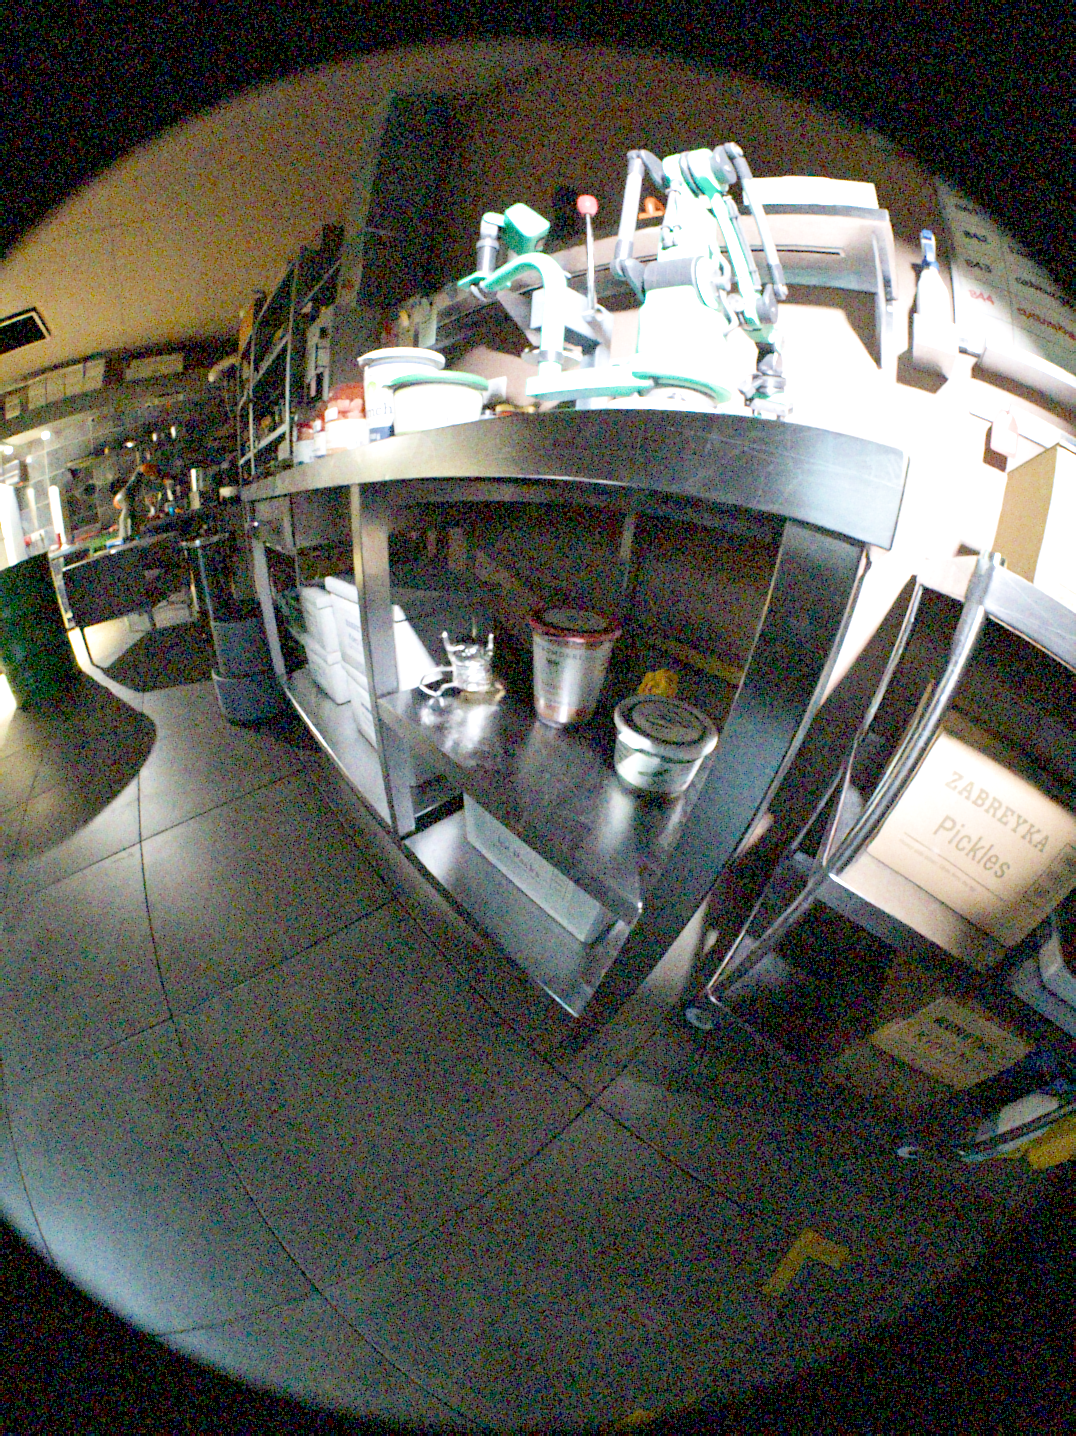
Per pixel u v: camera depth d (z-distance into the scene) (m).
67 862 0.722
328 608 1.002
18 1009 0.336
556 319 0.308
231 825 0.978
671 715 0.441
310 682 1.281
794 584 0.156
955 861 0.295
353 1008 0.639
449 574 0.855
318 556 1.439
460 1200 0.364
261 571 1.096
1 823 0.724
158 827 0.919
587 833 0.392
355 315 0.845
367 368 0.372
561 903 0.602
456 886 0.689
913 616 0.471
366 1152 0.414
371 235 0.664
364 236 0.655
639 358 0.263
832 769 0.739
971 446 0.292
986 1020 0.250
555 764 0.480
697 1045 0.601
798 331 0.410
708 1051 0.587
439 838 0.779
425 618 0.707
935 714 0.229
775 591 0.164
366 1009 0.642
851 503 0.113
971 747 0.265
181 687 1.619
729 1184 0.357
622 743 0.432
